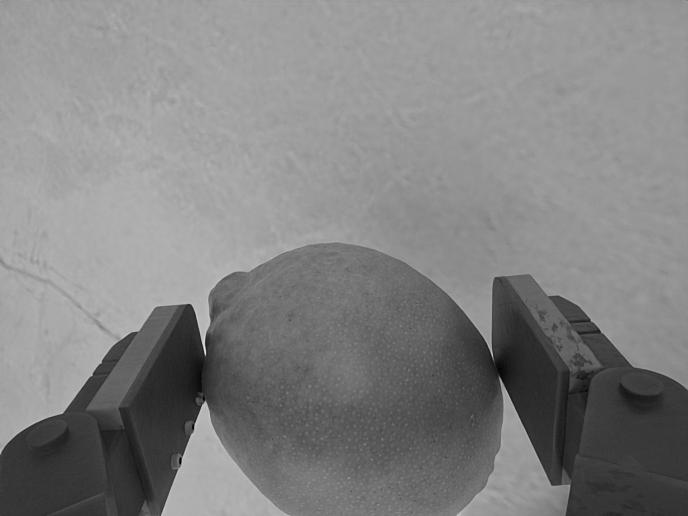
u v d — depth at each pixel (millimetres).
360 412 93
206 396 109
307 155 244
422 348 99
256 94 252
